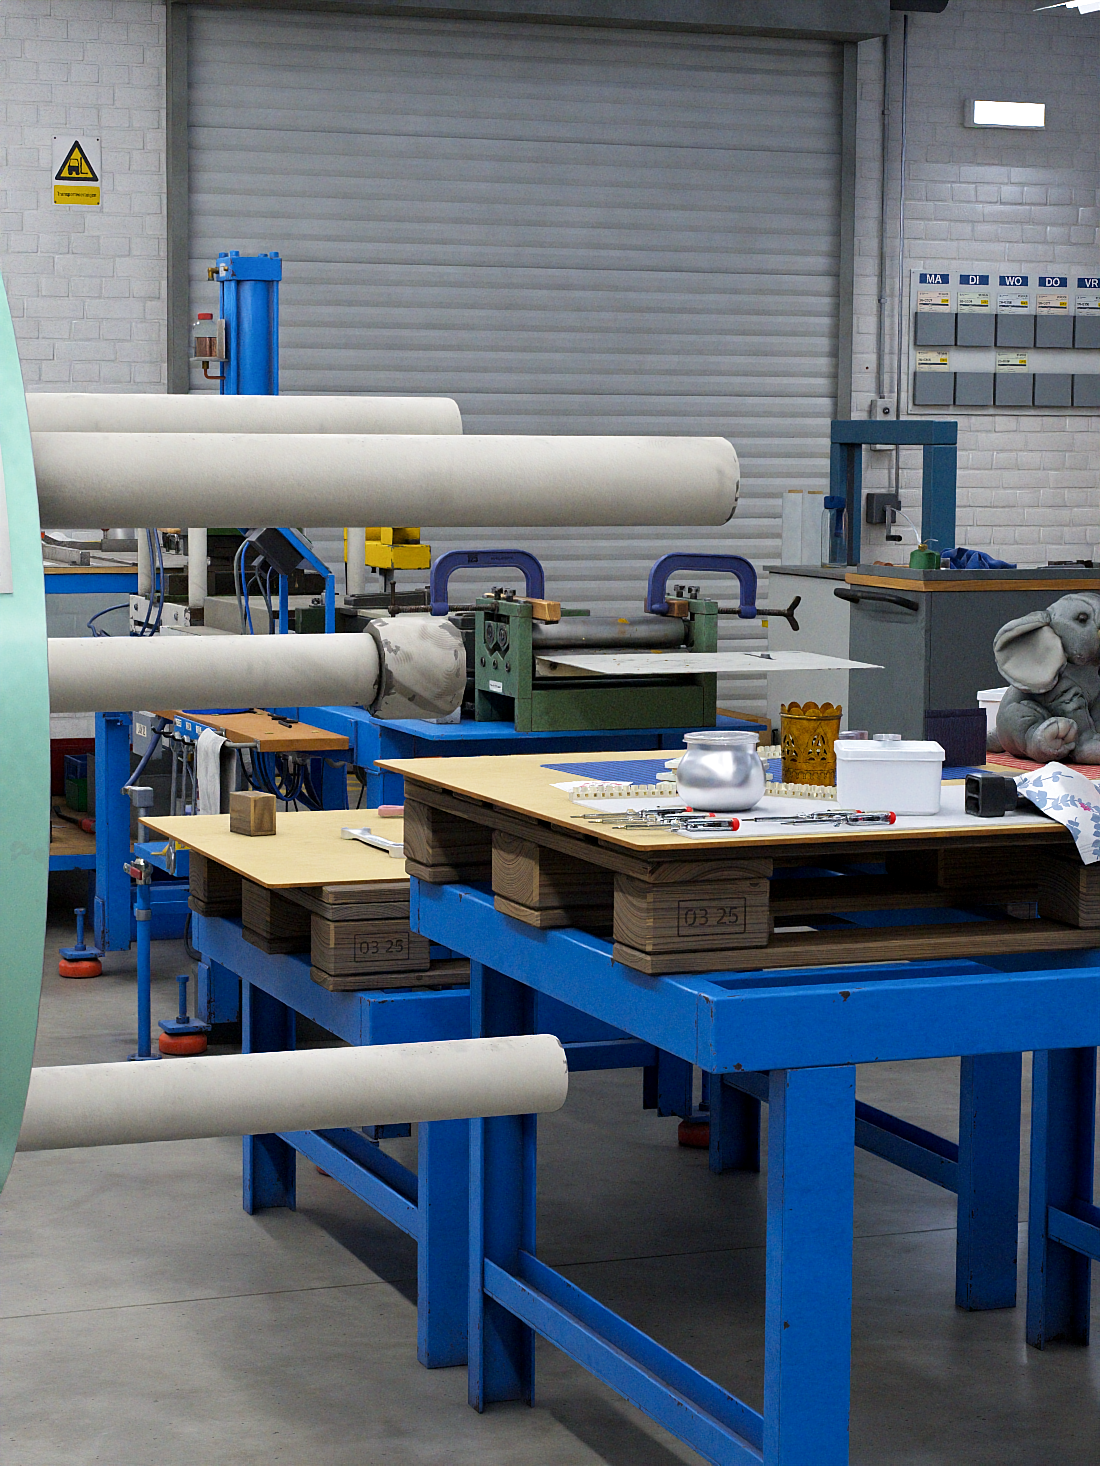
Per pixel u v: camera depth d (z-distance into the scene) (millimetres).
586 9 11545
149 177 11369
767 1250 3305
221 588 7351
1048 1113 4441
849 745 3592
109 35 11267
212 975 6531
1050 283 12722
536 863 3631
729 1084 5470
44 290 11271
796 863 4170
